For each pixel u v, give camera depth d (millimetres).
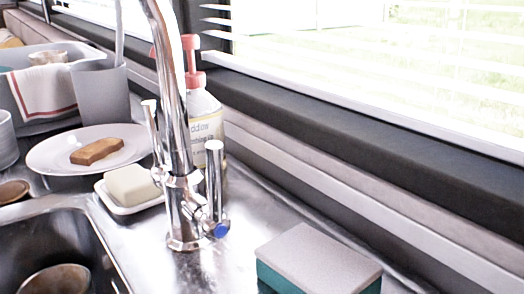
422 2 356
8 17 2358
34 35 1577
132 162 600
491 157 367
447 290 368
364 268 351
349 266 354
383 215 405
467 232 337
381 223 411
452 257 350
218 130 568
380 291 361
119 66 763
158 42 360
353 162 433
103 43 1158
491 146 320
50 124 816
